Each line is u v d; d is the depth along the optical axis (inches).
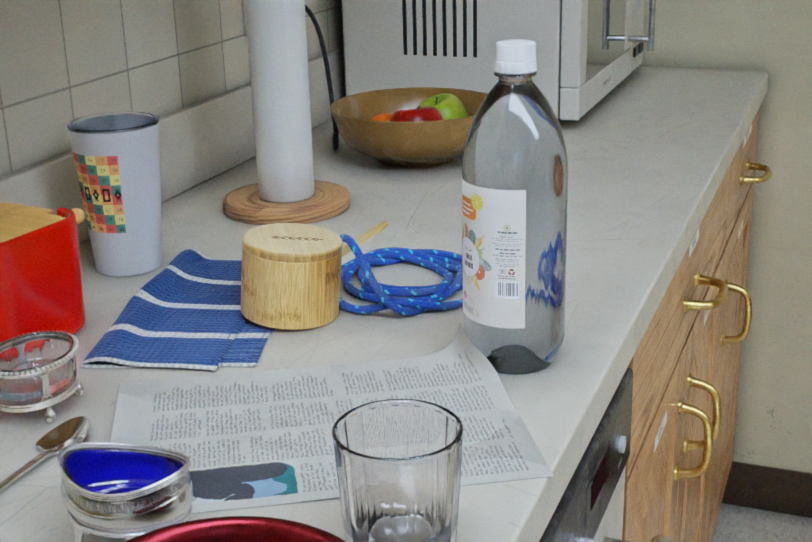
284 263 39.40
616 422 41.25
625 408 42.73
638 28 82.14
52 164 47.96
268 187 53.32
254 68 51.75
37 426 34.15
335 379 36.62
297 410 34.59
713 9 84.56
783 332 90.42
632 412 45.06
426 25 69.30
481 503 29.50
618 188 56.31
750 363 92.21
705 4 84.65
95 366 37.93
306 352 38.72
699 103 74.26
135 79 53.58
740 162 75.36
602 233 49.83
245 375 37.08
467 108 64.77
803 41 83.02
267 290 39.87
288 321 40.12
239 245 49.55
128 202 45.00
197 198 56.54
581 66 67.14
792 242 87.91
